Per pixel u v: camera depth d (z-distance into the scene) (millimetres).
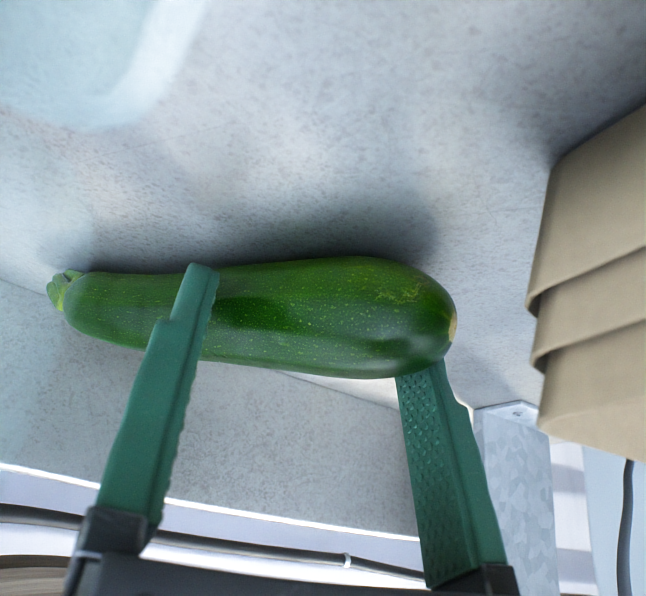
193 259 215
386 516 351
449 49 113
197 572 89
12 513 236
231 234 193
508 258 187
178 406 125
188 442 287
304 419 340
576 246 109
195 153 154
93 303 207
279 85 128
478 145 138
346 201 167
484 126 132
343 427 358
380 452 370
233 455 300
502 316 230
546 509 362
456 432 166
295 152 149
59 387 256
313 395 352
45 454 239
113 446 109
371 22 109
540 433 393
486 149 139
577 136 130
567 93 119
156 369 129
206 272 166
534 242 176
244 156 153
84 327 213
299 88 128
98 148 156
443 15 105
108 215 191
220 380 314
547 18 102
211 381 310
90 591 83
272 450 317
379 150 144
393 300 163
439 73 119
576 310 103
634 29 101
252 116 138
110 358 278
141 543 96
